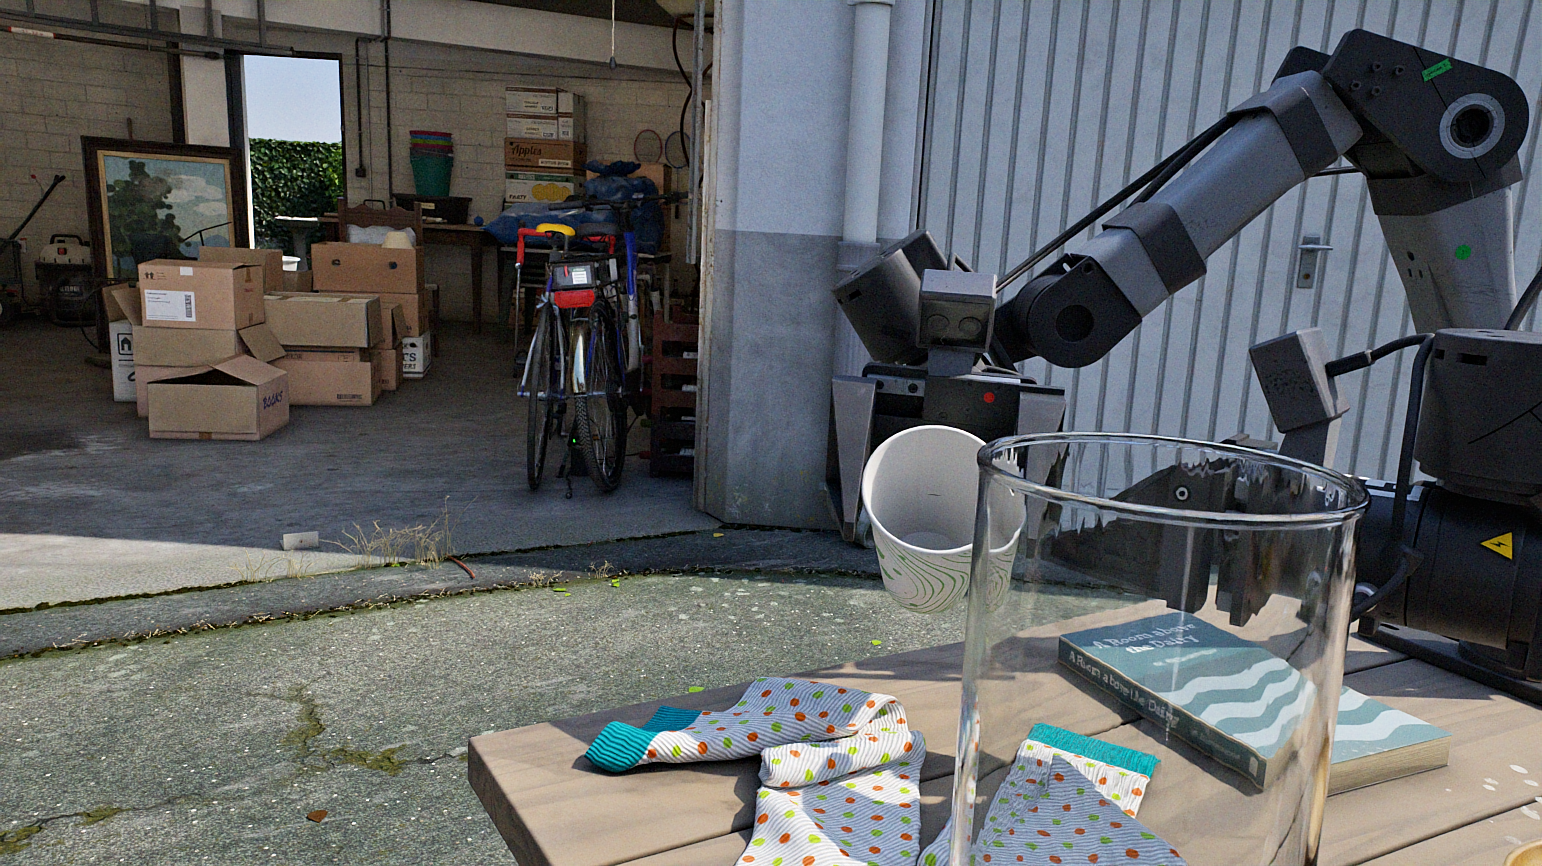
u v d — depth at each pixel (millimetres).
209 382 4943
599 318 4210
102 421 4862
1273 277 3647
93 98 8794
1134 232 712
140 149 6616
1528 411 455
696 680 2523
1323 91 697
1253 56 3532
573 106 8544
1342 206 3593
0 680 2400
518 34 7911
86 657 2521
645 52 8335
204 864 1786
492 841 1872
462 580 3118
